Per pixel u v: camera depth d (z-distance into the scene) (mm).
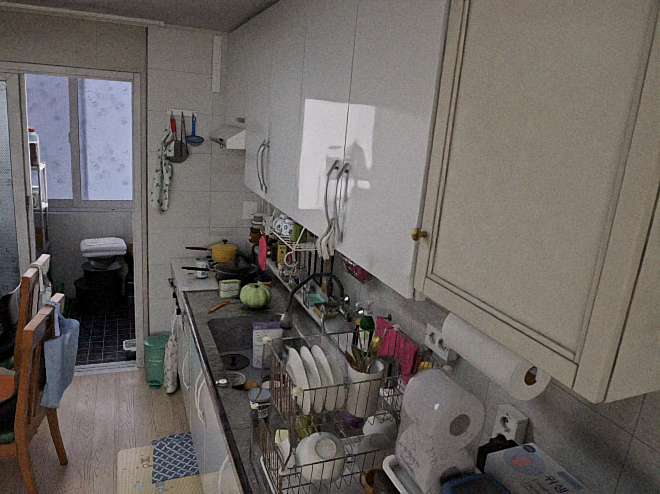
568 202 712
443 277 1004
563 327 725
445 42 988
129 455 2525
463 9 914
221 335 2365
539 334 764
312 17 1645
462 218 943
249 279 2835
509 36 812
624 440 931
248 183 2549
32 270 2478
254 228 3304
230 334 2382
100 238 4294
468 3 901
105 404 2955
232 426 1538
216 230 3331
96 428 2727
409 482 856
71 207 4346
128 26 2801
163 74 2938
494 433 1225
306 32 1702
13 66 2653
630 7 610
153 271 3241
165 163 3037
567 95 708
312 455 1219
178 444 2610
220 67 3038
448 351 1400
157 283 3273
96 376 3248
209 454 1919
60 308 2184
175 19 2709
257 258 3173
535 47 761
